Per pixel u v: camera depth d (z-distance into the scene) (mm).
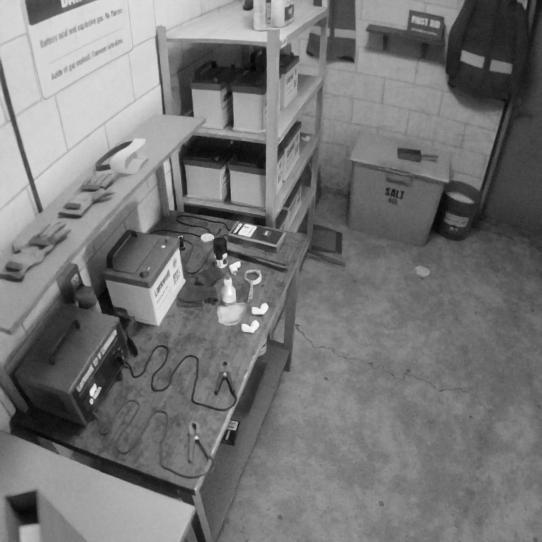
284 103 1881
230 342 1553
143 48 1441
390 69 2748
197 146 2005
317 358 2607
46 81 1080
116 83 1383
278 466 2215
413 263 3102
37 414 1386
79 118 1280
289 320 2249
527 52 2176
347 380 2514
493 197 3322
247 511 2079
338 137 3301
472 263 3119
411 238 3190
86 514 1132
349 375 2534
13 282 1064
